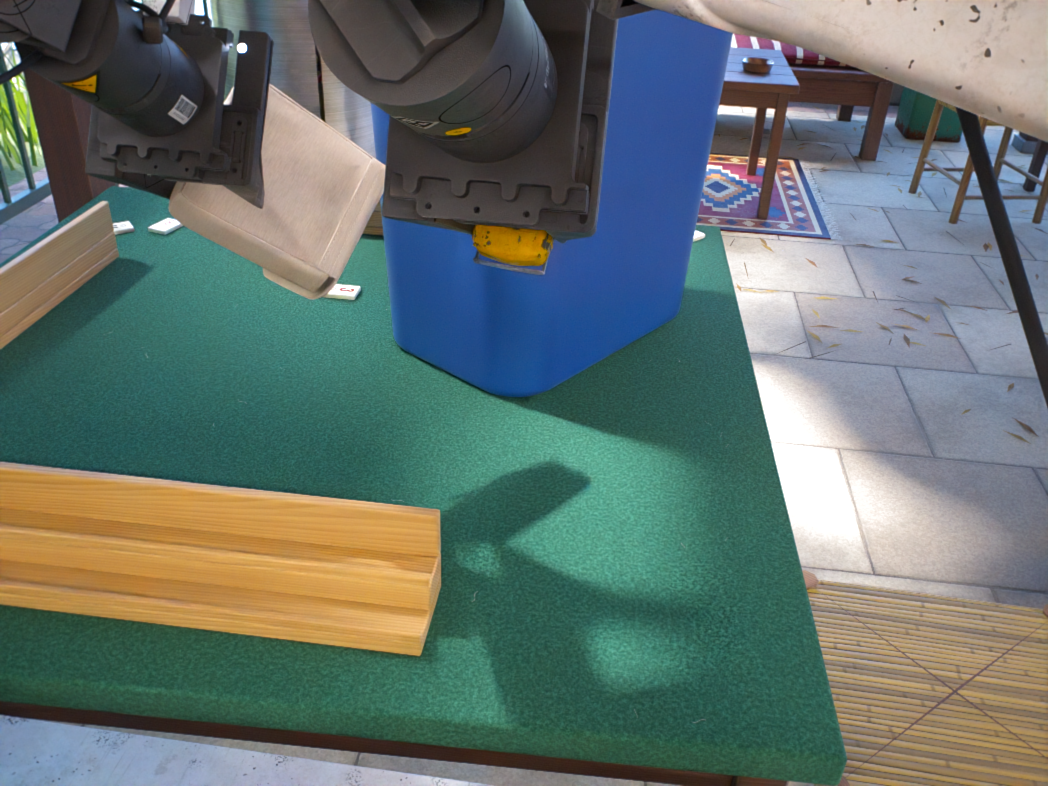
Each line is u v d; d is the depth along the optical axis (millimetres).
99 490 669
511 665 624
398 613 644
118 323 1017
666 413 900
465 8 253
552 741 585
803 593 693
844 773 888
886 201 3383
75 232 1070
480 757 649
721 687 614
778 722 591
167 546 650
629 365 978
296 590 653
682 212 974
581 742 583
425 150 367
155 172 582
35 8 427
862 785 878
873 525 1784
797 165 3694
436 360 947
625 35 775
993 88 175
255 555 645
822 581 1116
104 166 603
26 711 669
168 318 1032
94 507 678
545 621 659
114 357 954
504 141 335
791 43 197
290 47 2200
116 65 481
